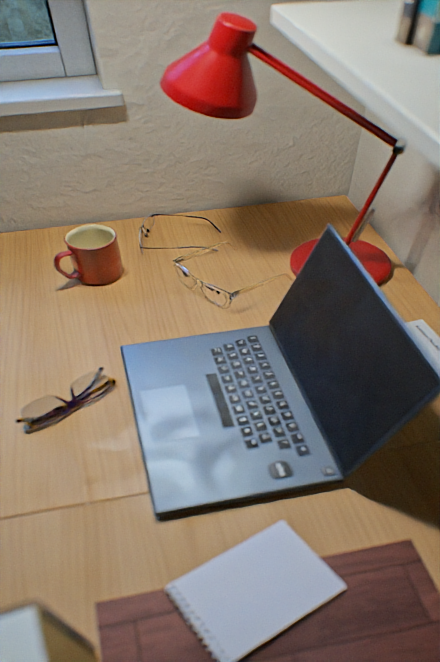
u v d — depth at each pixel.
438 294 0.977
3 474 0.728
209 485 0.698
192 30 0.906
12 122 0.968
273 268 1.037
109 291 0.993
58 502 0.698
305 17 0.638
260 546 0.649
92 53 0.972
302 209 1.182
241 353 0.860
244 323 0.931
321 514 0.684
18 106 0.931
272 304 0.964
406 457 0.741
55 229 1.135
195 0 0.872
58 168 1.054
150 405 0.789
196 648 0.577
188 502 0.681
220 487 0.696
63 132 1.000
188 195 1.160
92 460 0.742
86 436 0.770
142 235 1.118
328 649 0.575
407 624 0.592
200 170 1.118
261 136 1.084
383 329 0.644
